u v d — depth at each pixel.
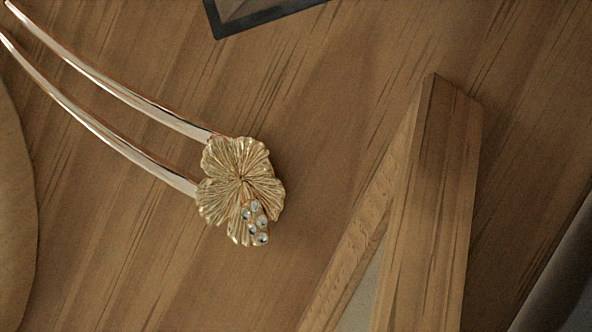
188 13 0.462
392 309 0.347
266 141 0.467
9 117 0.486
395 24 0.441
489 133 0.442
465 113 0.431
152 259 0.493
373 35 0.444
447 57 0.439
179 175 0.467
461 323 0.464
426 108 0.421
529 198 0.444
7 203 0.487
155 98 0.462
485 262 0.455
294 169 0.466
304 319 0.467
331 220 0.468
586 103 0.430
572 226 0.606
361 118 0.454
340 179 0.462
